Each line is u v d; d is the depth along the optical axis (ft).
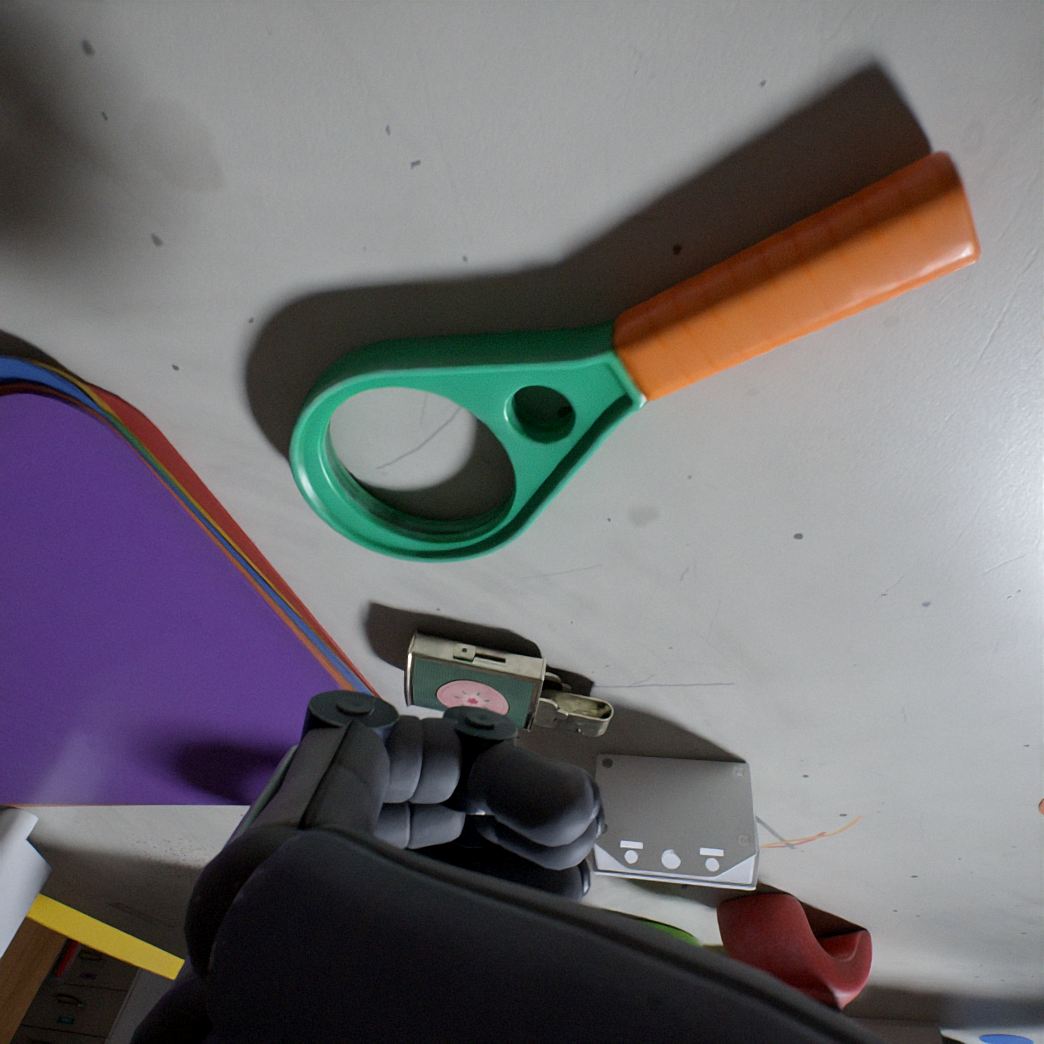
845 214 0.371
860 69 0.355
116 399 0.586
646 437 0.537
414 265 0.466
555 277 0.457
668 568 0.638
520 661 0.744
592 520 0.609
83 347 0.558
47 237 0.493
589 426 0.492
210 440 0.610
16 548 0.722
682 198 0.411
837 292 0.388
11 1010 6.036
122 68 0.407
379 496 0.628
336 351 0.524
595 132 0.393
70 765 1.144
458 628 0.754
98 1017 10.382
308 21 0.376
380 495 0.627
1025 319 0.431
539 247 0.445
